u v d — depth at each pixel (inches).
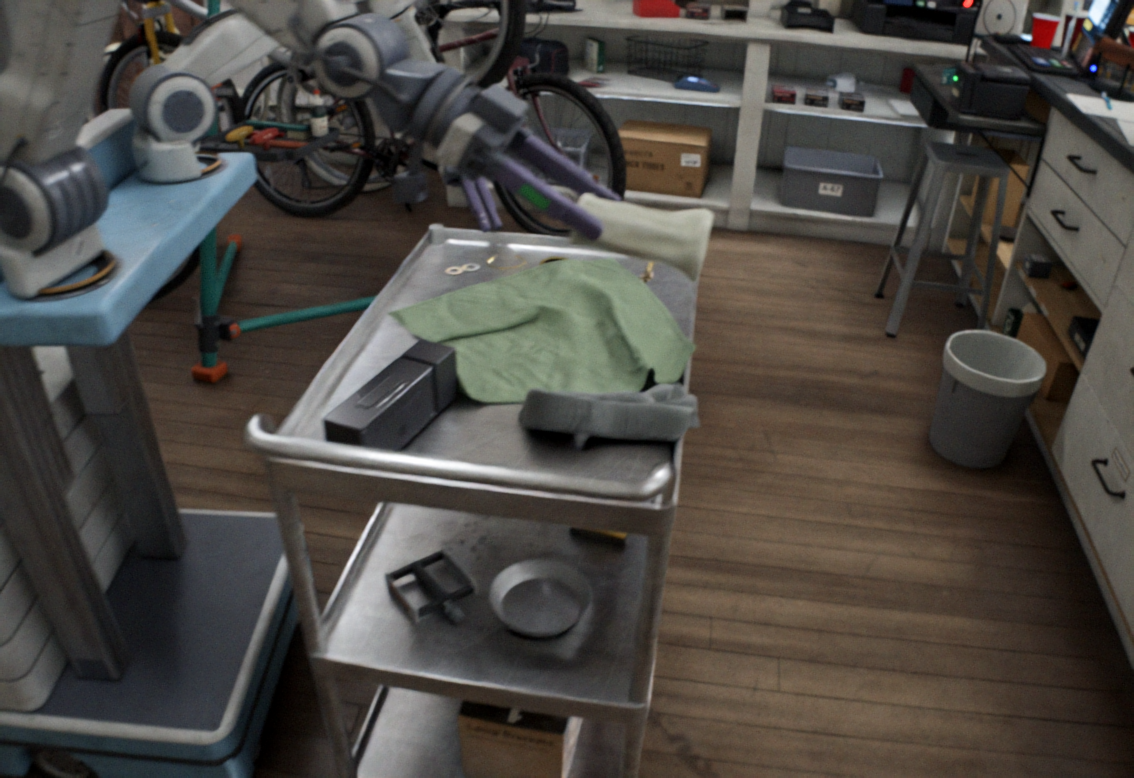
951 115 98.74
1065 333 87.97
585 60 145.30
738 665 68.57
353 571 50.09
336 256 130.82
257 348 107.99
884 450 92.58
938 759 61.00
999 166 101.04
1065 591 75.11
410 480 36.16
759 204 141.07
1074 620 72.16
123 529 64.05
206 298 98.19
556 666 45.07
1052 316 91.13
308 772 59.64
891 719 64.08
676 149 138.50
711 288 123.68
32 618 51.59
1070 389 93.06
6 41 37.57
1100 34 92.65
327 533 80.41
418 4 93.52
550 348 46.50
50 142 32.99
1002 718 63.86
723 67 147.92
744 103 130.08
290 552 40.18
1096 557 73.93
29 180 33.03
